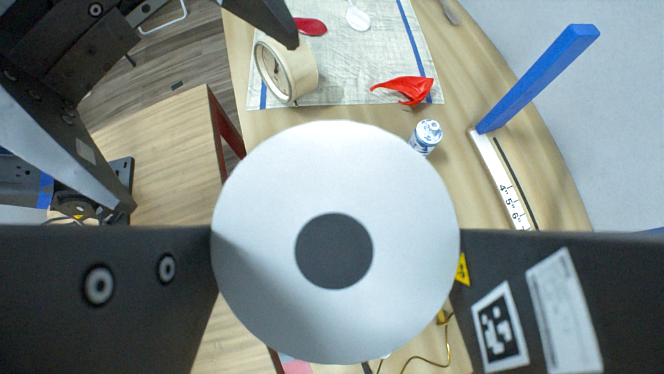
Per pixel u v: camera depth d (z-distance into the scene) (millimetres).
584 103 336
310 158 77
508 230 63
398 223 77
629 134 270
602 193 346
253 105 422
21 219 796
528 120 435
